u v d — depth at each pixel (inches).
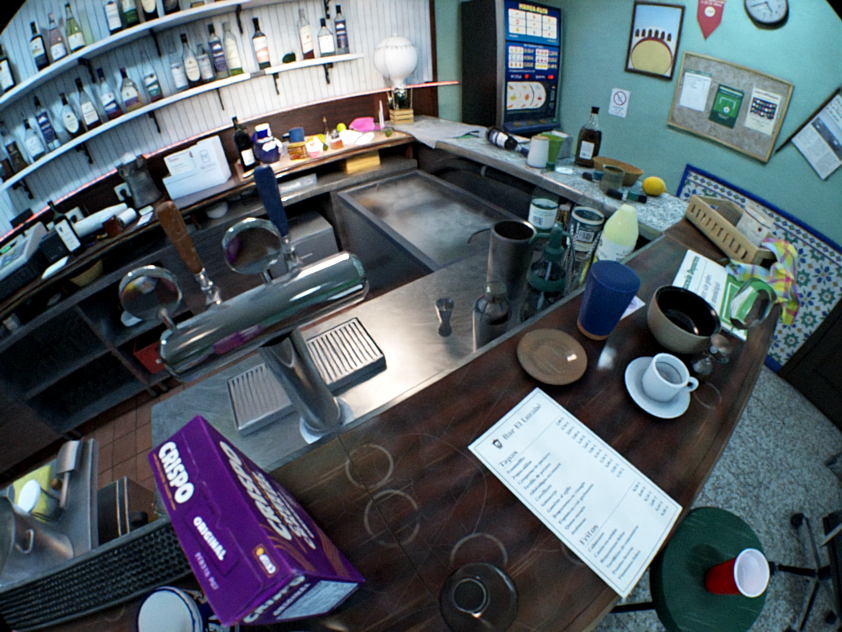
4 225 36.78
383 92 75.35
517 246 30.90
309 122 69.79
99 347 53.49
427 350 31.60
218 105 55.95
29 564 10.48
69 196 45.19
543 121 85.88
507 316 25.80
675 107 59.18
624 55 62.39
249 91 57.92
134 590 10.07
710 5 37.57
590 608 10.36
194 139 56.52
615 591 10.68
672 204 38.45
